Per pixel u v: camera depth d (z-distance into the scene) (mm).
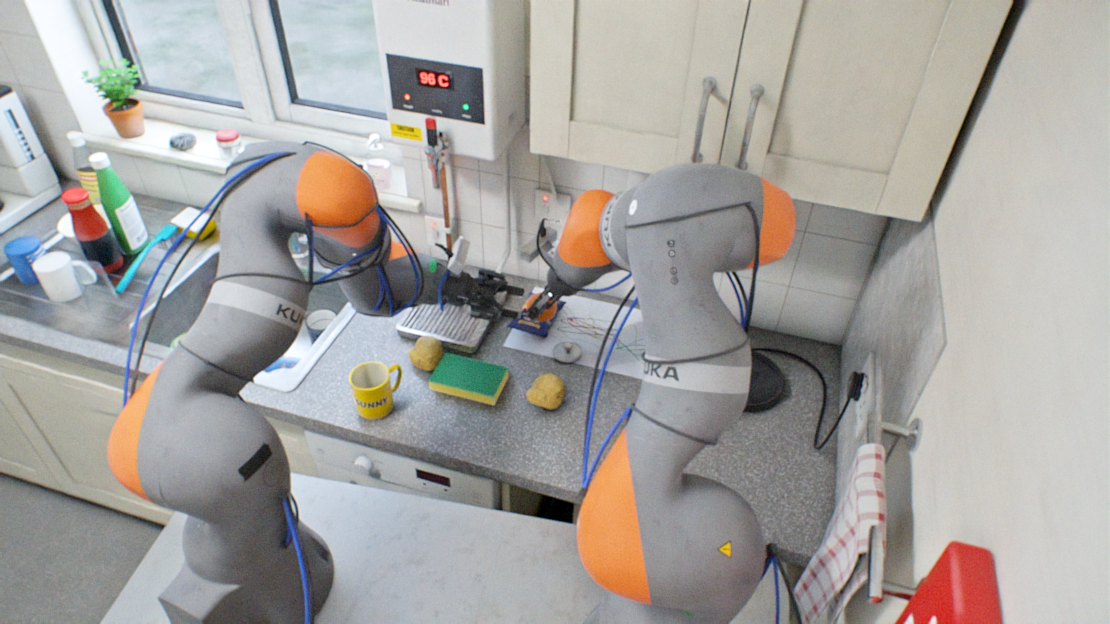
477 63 1384
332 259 1293
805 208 1575
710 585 908
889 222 1532
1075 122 739
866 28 1048
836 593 1008
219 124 2111
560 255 1372
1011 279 813
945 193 1169
